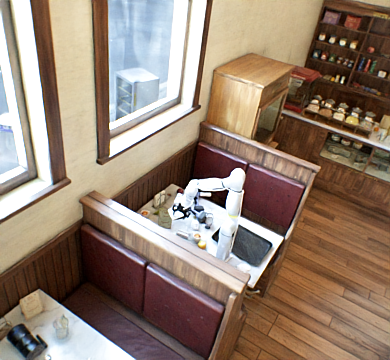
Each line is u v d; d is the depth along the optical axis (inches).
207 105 132.14
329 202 183.98
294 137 187.03
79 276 103.64
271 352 113.87
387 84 221.41
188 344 88.28
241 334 117.59
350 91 223.08
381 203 178.86
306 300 132.09
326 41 224.76
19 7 58.95
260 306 127.37
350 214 178.03
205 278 77.03
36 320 81.65
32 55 62.62
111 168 96.09
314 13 206.52
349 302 133.90
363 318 128.90
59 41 66.07
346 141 180.08
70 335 79.85
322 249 155.14
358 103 224.31
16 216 74.04
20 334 74.61
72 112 75.89
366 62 222.07
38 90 66.39
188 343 88.07
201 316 79.99
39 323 81.17
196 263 76.07
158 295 85.47
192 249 79.17
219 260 77.59
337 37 224.31
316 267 146.12
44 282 90.60
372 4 206.50
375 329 125.81
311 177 114.72
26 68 65.11
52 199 81.25
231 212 93.73
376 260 153.94
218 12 111.84
